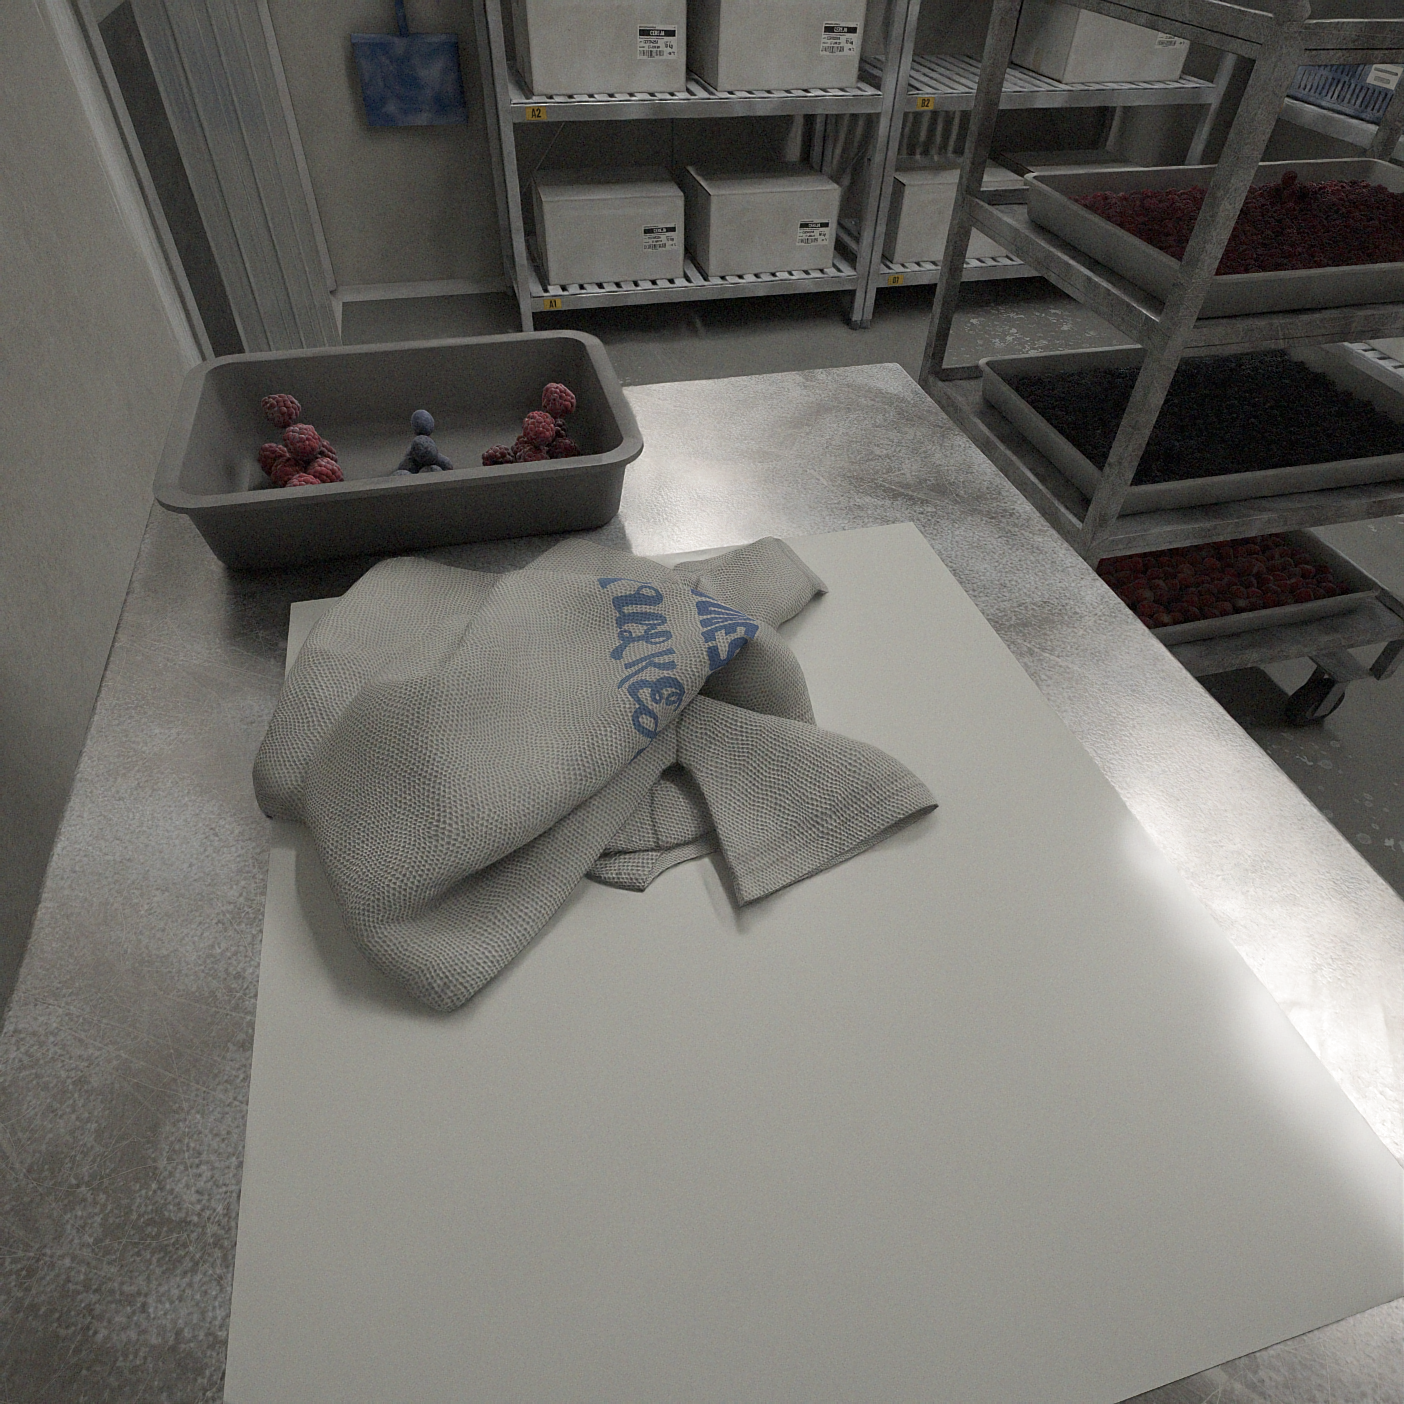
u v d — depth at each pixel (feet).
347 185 8.866
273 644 1.422
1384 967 1.079
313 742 1.172
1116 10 3.114
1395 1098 0.967
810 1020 1.005
